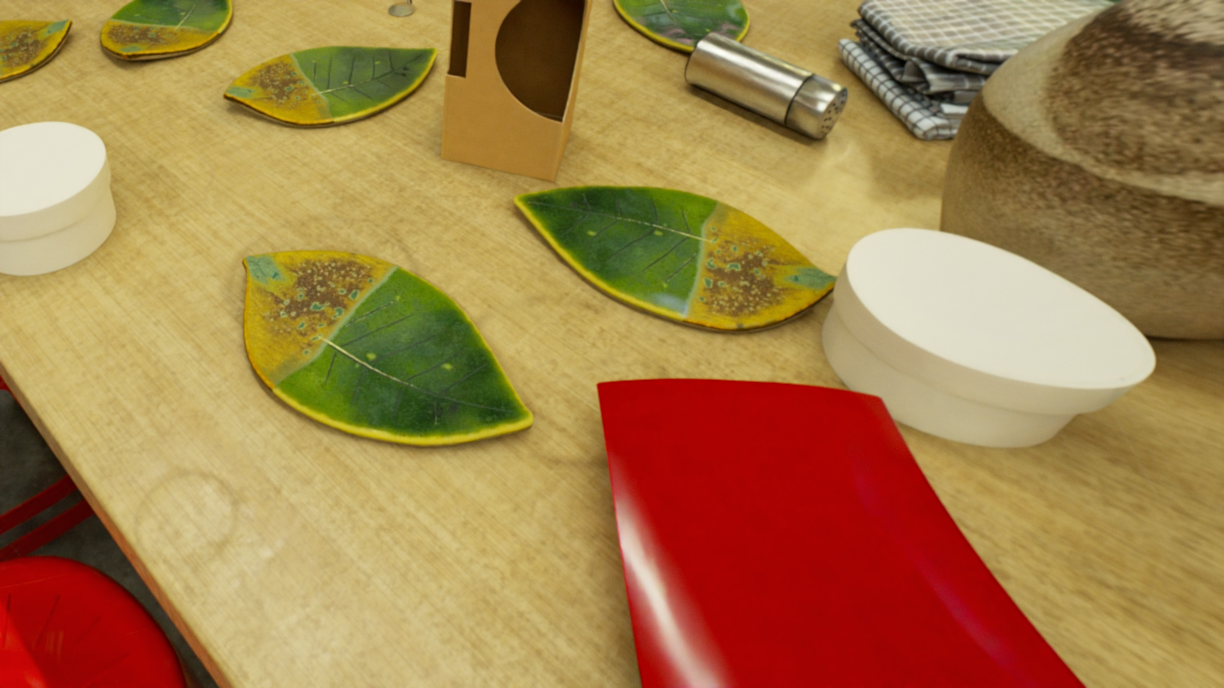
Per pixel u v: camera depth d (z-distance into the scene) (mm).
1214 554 432
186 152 716
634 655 379
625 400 451
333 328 538
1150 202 456
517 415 473
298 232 626
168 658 653
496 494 448
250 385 514
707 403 438
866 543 373
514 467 460
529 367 515
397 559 421
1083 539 427
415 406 486
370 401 491
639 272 567
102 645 664
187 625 402
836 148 680
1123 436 471
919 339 443
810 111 668
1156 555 427
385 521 438
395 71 795
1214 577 424
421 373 506
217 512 447
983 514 431
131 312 568
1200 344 521
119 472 469
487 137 661
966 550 379
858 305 469
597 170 671
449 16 900
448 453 469
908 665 339
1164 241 463
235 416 496
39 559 724
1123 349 440
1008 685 342
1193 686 392
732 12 862
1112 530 433
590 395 497
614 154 687
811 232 601
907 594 358
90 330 556
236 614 402
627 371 510
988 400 435
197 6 930
